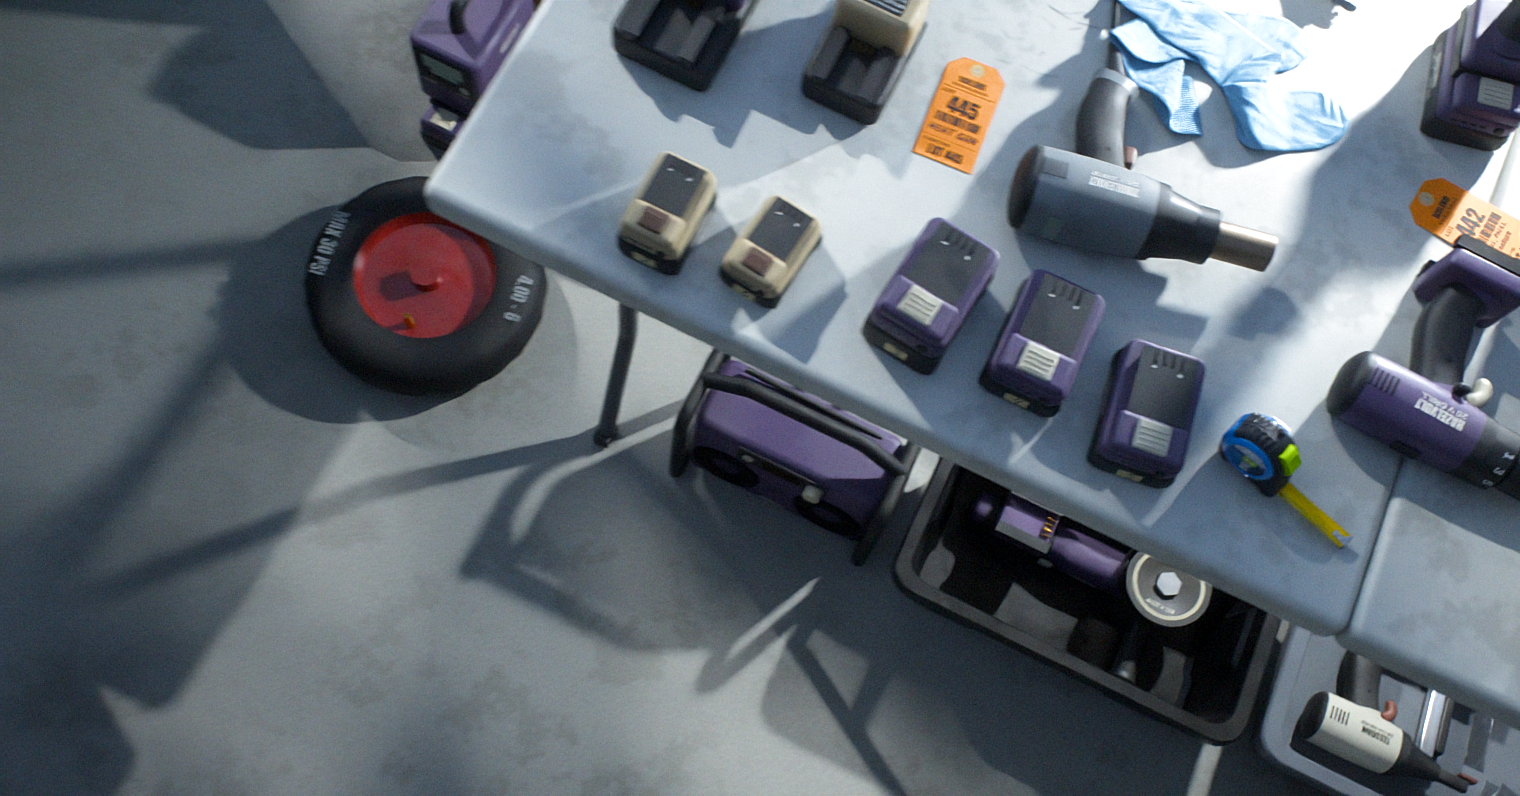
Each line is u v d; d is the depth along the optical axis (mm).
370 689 1909
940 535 2055
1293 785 1992
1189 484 1323
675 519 2029
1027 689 1998
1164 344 1370
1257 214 1429
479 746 1898
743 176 1386
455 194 1348
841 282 1358
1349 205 1442
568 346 2102
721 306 1337
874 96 1389
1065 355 1293
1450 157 1472
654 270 1342
